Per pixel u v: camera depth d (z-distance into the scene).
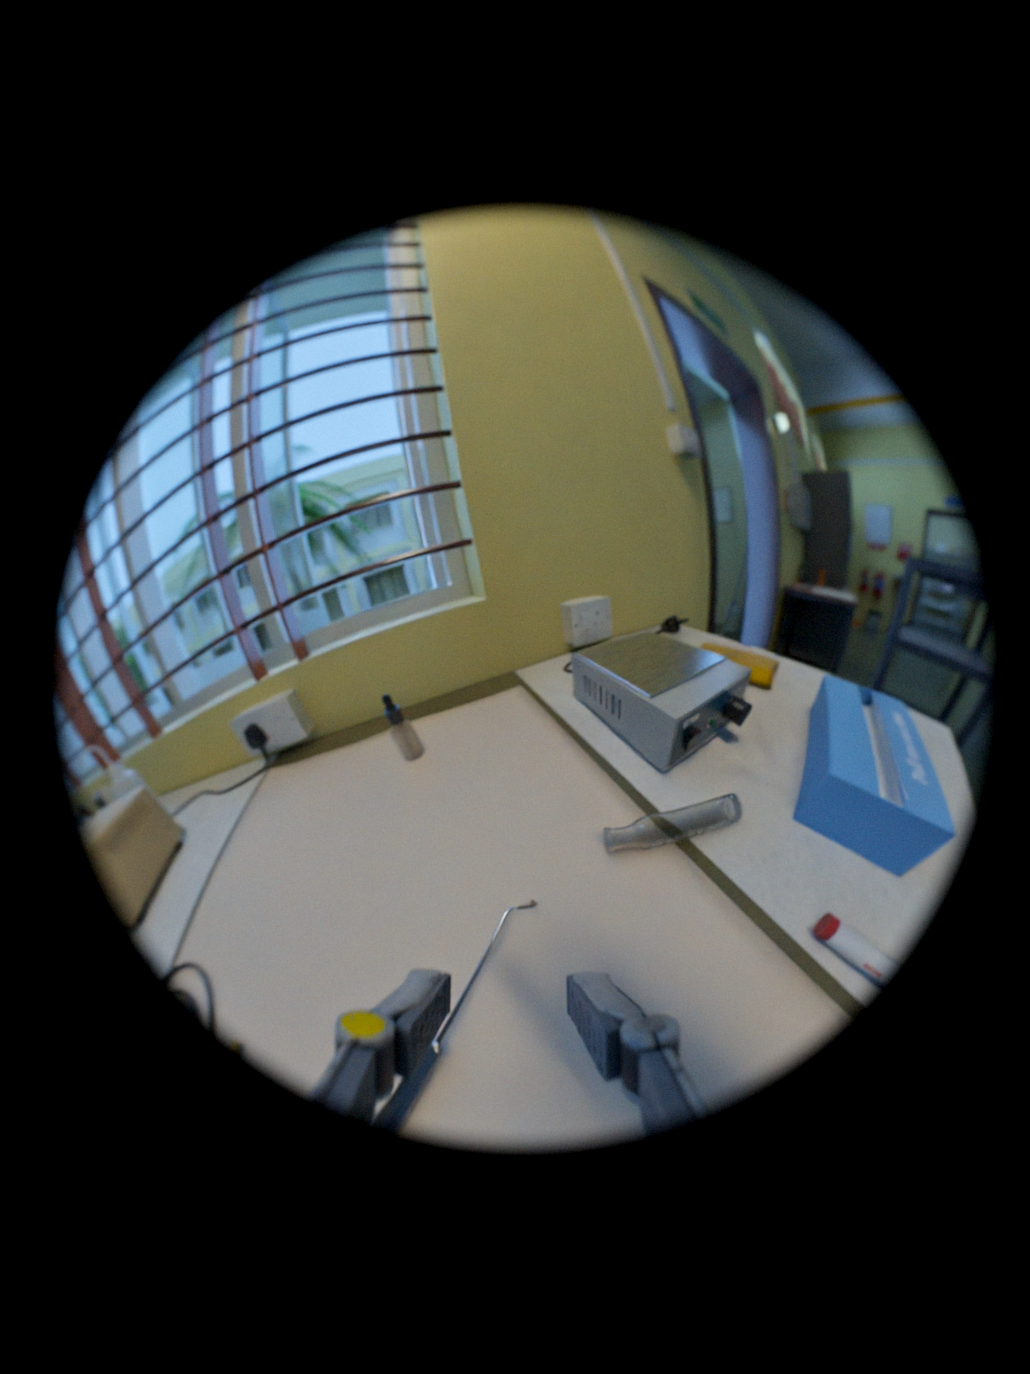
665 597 0.595
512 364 0.240
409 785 0.249
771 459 0.621
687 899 0.101
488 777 0.248
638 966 0.073
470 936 0.107
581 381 0.291
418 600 0.510
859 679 0.918
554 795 0.214
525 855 0.163
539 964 0.087
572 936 0.101
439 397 0.281
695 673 0.215
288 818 0.198
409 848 0.175
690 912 0.092
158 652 0.205
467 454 0.309
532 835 0.179
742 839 0.119
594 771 0.230
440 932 0.109
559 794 0.214
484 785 0.238
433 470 0.405
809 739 0.156
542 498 0.388
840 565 0.864
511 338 0.205
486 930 0.111
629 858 0.143
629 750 0.243
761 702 0.244
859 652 1.193
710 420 1.404
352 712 0.399
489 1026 0.051
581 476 0.392
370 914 0.115
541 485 0.376
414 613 0.493
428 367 0.269
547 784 0.227
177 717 0.273
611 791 0.203
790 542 0.953
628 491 0.439
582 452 0.370
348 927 0.101
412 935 0.105
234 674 0.357
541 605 0.471
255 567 0.313
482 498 0.353
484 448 0.313
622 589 0.530
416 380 0.279
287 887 0.118
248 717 0.270
